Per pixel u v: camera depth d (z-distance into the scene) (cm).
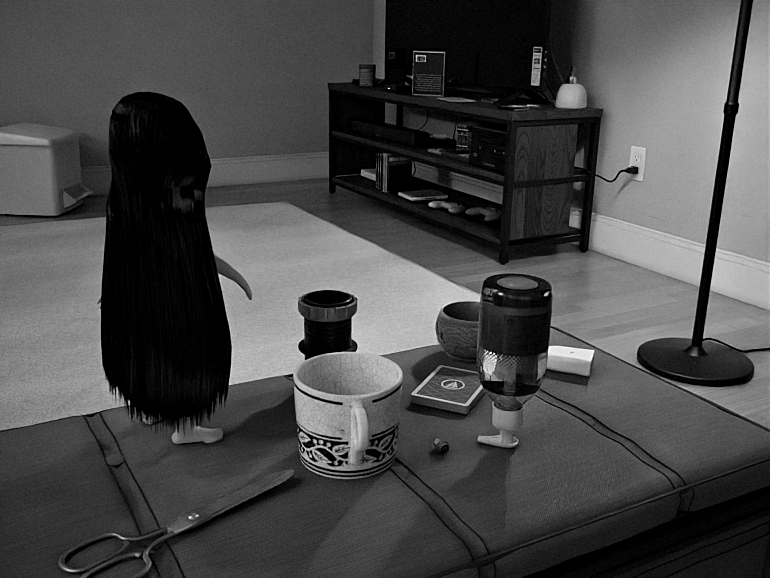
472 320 102.1
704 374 197.0
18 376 192.0
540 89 289.9
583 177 298.2
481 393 87.9
